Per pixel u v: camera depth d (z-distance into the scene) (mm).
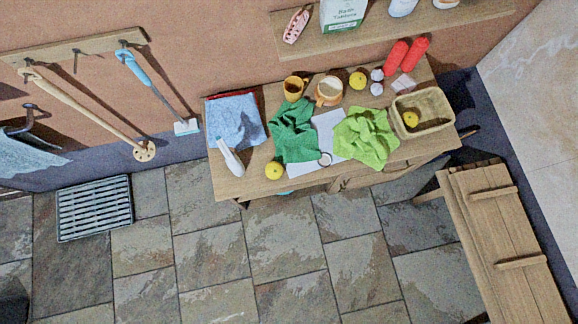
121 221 1882
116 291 1775
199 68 1092
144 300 1759
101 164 1731
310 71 1277
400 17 890
